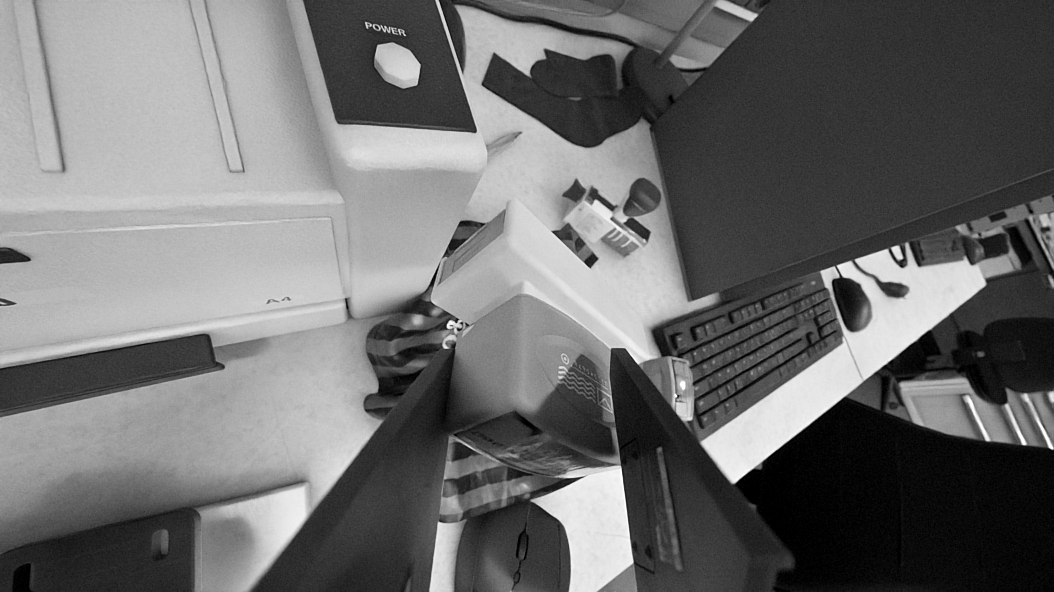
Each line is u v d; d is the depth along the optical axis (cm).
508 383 8.0
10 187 8.8
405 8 12.5
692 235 46.5
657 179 51.0
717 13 57.0
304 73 12.9
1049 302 253.0
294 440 24.5
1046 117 22.2
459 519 24.2
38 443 19.3
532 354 8.7
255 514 21.6
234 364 24.0
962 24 25.3
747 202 39.7
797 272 41.6
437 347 29.3
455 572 26.6
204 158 10.8
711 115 43.6
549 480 29.8
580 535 32.3
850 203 31.3
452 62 12.9
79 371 17.2
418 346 27.4
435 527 8.6
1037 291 256.3
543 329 9.6
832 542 61.4
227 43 12.0
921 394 264.4
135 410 21.3
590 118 46.5
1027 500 50.3
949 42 25.8
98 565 17.7
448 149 12.1
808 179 34.2
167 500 21.0
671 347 41.0
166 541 19.7
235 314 19.3
